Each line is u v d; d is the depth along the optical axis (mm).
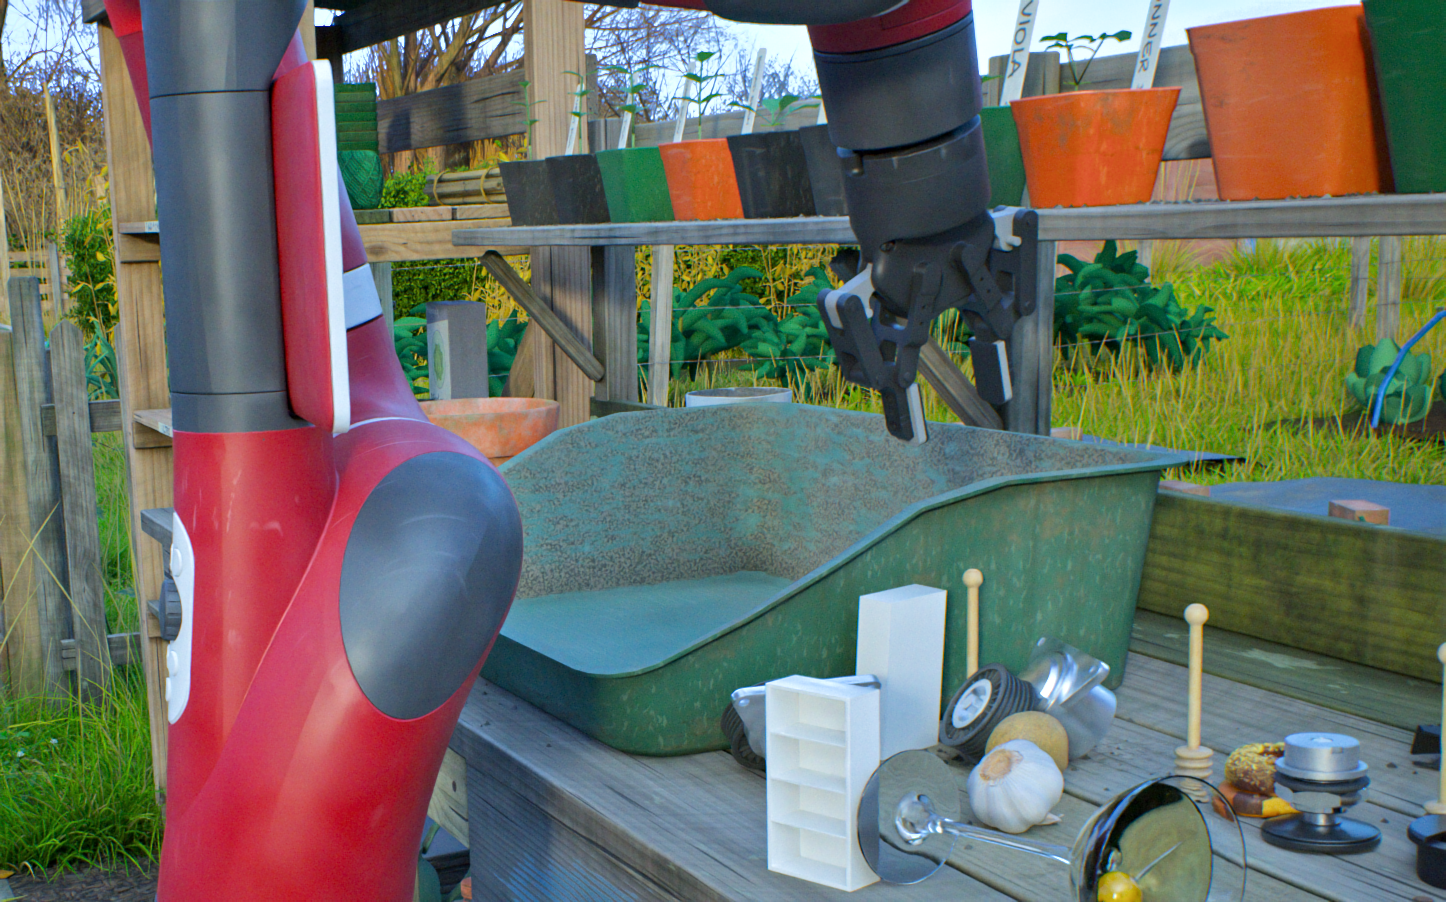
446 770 1533
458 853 3025
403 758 1002
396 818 1014
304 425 1003
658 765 1292
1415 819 1120
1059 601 1366
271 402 991
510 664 1449
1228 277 20497
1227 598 1592
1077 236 1416
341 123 3302
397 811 1013
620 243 2145
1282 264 19684
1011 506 1332
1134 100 1481
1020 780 1109
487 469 1056
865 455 1737
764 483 1885
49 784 4135
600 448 1846
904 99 1048
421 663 992
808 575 1284
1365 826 1081
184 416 1005
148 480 3823
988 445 1573
